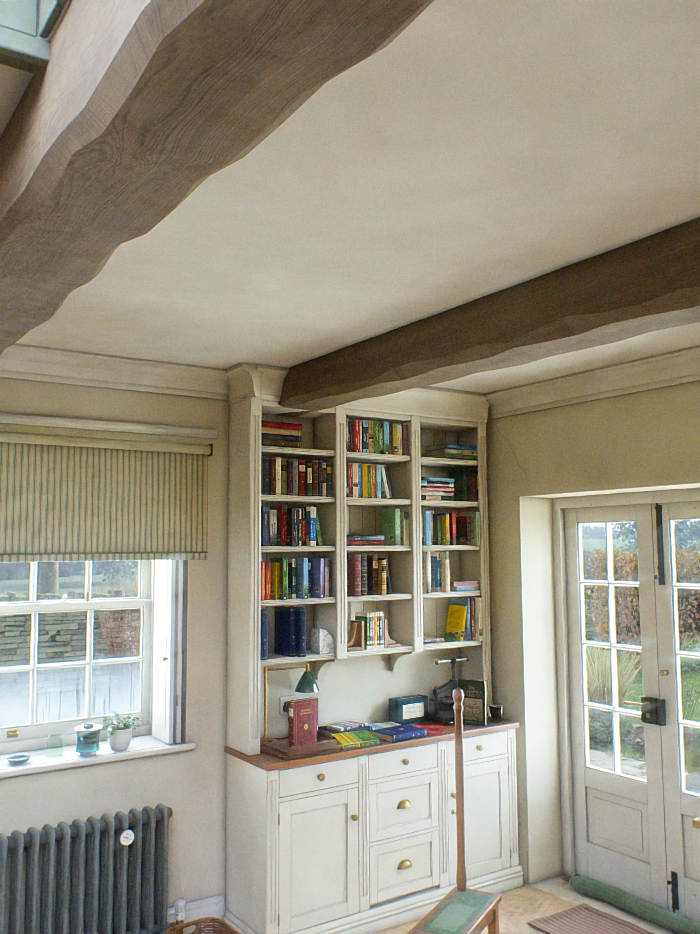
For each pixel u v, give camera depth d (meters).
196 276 2.748
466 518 4.866
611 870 4.490
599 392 4.308
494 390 4.779
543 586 4.817
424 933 2.675
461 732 3.055
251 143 1.337
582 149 1.889
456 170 1.989
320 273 2.727
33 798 3.612
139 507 3.923
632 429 4.157
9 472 3.612
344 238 2.421
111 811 3.791
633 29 1.452
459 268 2.688
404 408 4.606
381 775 4.119
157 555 3.943
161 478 3.994
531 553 4.786
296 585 4.227
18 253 1.891
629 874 4.396
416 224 2.320
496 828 4.511
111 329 3.400
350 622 4.580
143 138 1.305
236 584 4.121
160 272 2.706
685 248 2.314
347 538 4.374
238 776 4.003
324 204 2.181
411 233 2.386
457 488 4.904
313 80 1.152
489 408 4.959
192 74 1.140
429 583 4.612
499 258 2.597
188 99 1.202
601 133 1.816
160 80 1.153
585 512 4.756
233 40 1.054
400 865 4.136
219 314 3.194
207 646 4.117
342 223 2.309
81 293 2.921
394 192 2.110
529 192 2.116
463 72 1.579
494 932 2.929
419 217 2.271
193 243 2.452
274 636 4.312
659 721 4.258
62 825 3.540
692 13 1.409
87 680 4.082
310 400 3.998
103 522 3.819
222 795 4.094
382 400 4.524
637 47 1.504
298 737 3.967
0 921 3.342
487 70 1.573
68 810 3.688
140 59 1.119
